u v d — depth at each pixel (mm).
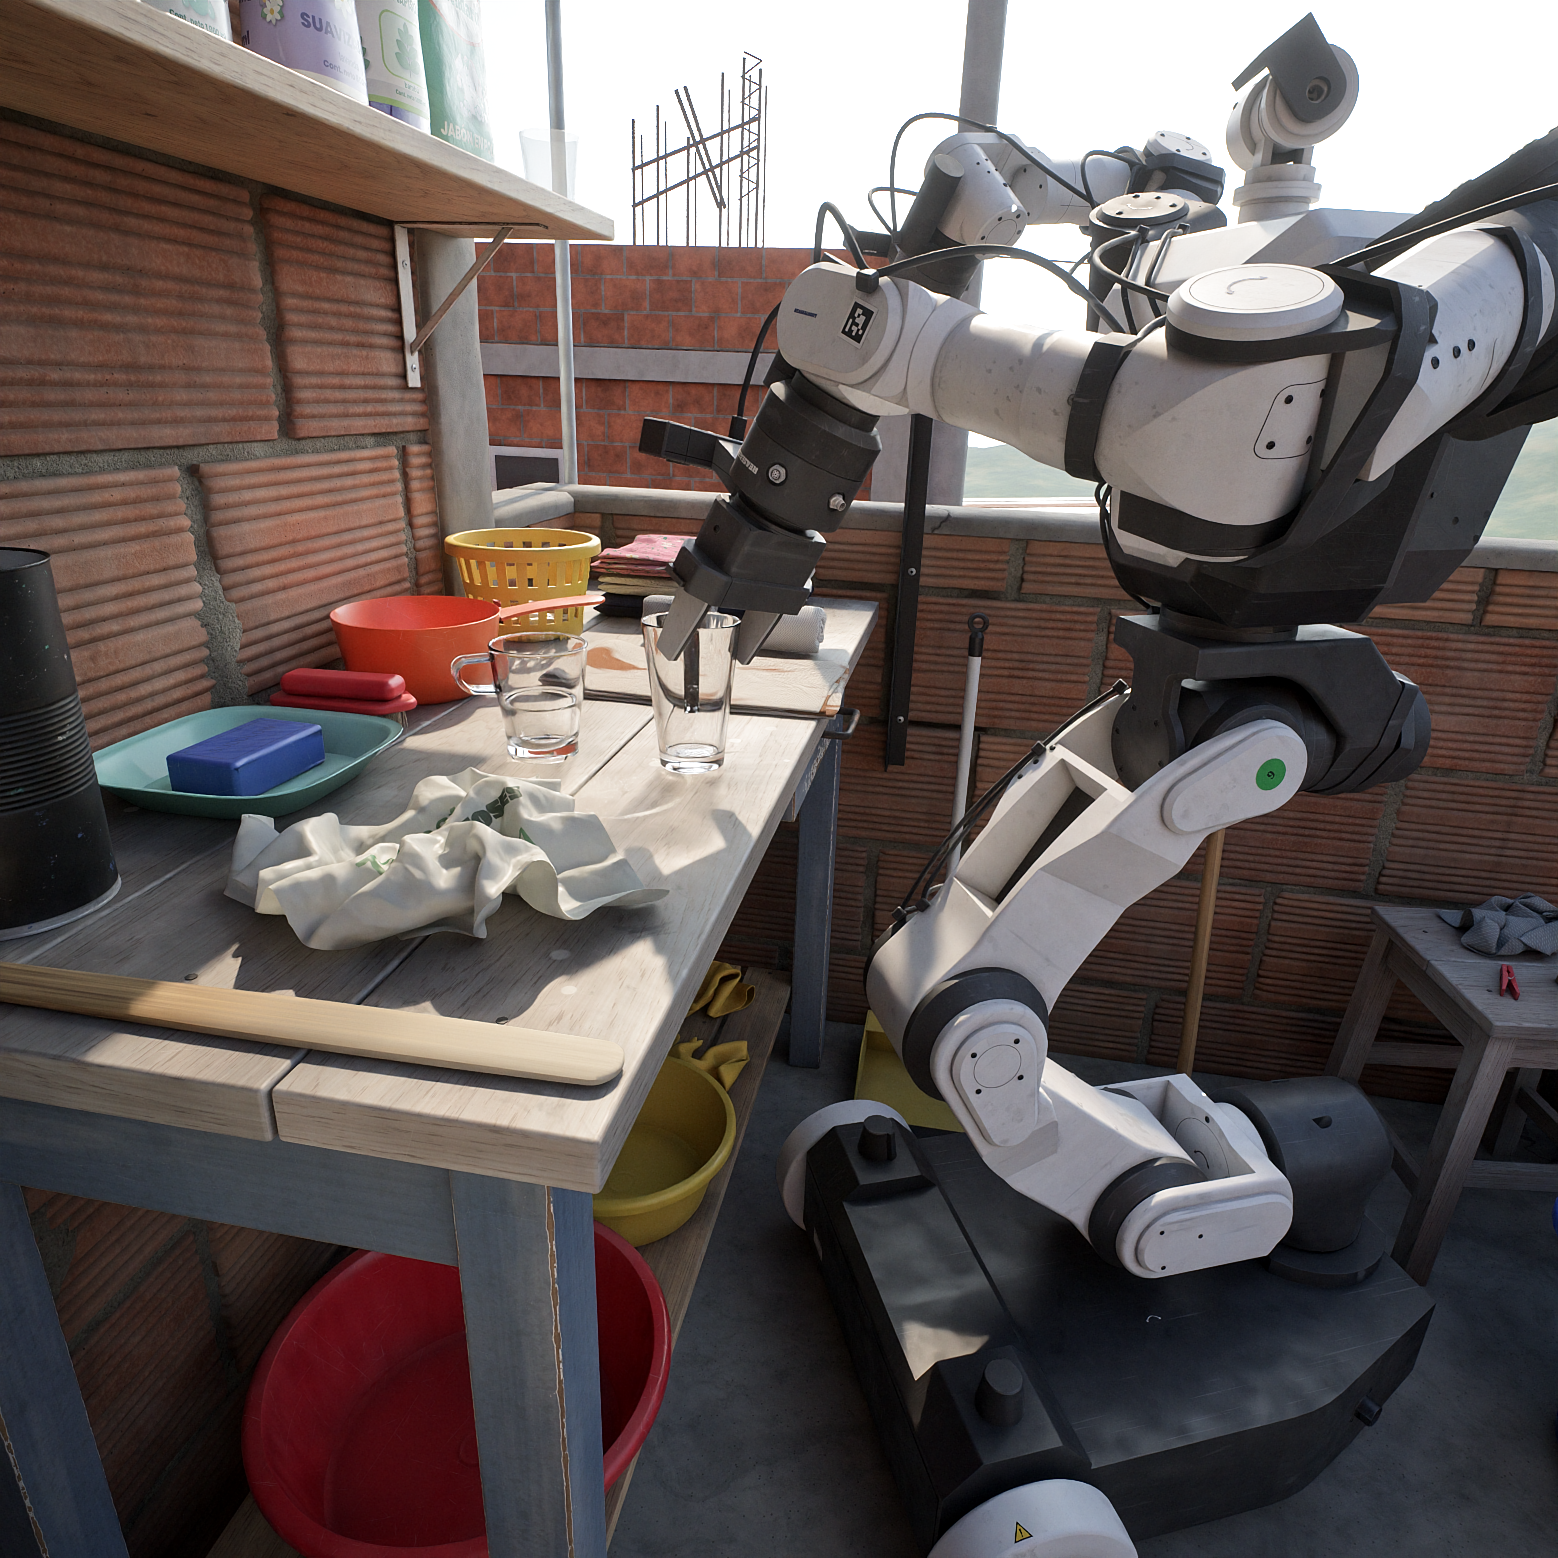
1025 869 1001
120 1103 471
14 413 679
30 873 558
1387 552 813
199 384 837
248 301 882
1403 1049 1556
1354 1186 1142
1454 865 1586
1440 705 1508
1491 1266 1407
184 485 839
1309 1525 1073
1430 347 491
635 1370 962
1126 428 512
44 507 706
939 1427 954
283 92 612
